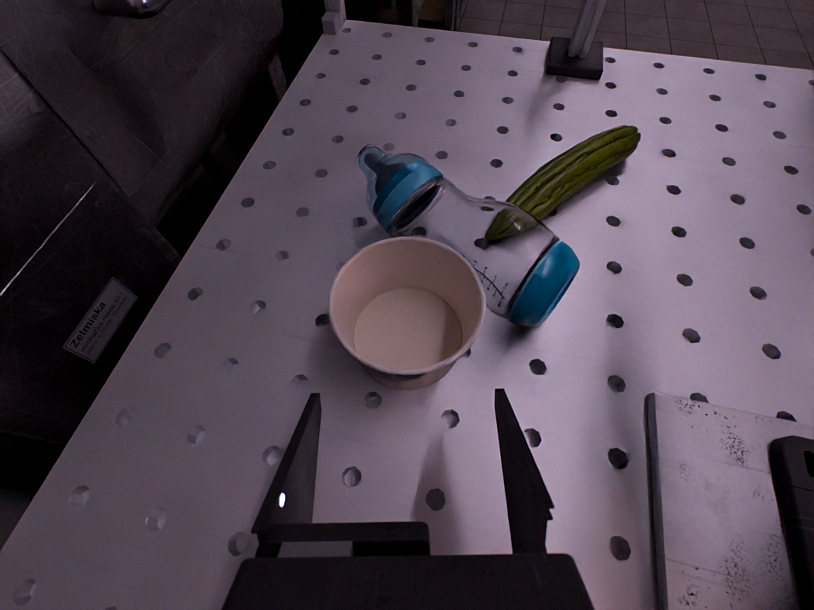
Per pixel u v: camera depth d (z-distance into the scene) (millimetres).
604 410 268
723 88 435
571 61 444
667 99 428
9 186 318
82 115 413
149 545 234
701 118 411
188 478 251
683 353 286
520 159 387
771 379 276
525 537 149
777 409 266
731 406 267
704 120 410
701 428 252
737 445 247
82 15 393
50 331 373
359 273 273
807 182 365
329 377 282
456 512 239
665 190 363
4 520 495
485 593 105
